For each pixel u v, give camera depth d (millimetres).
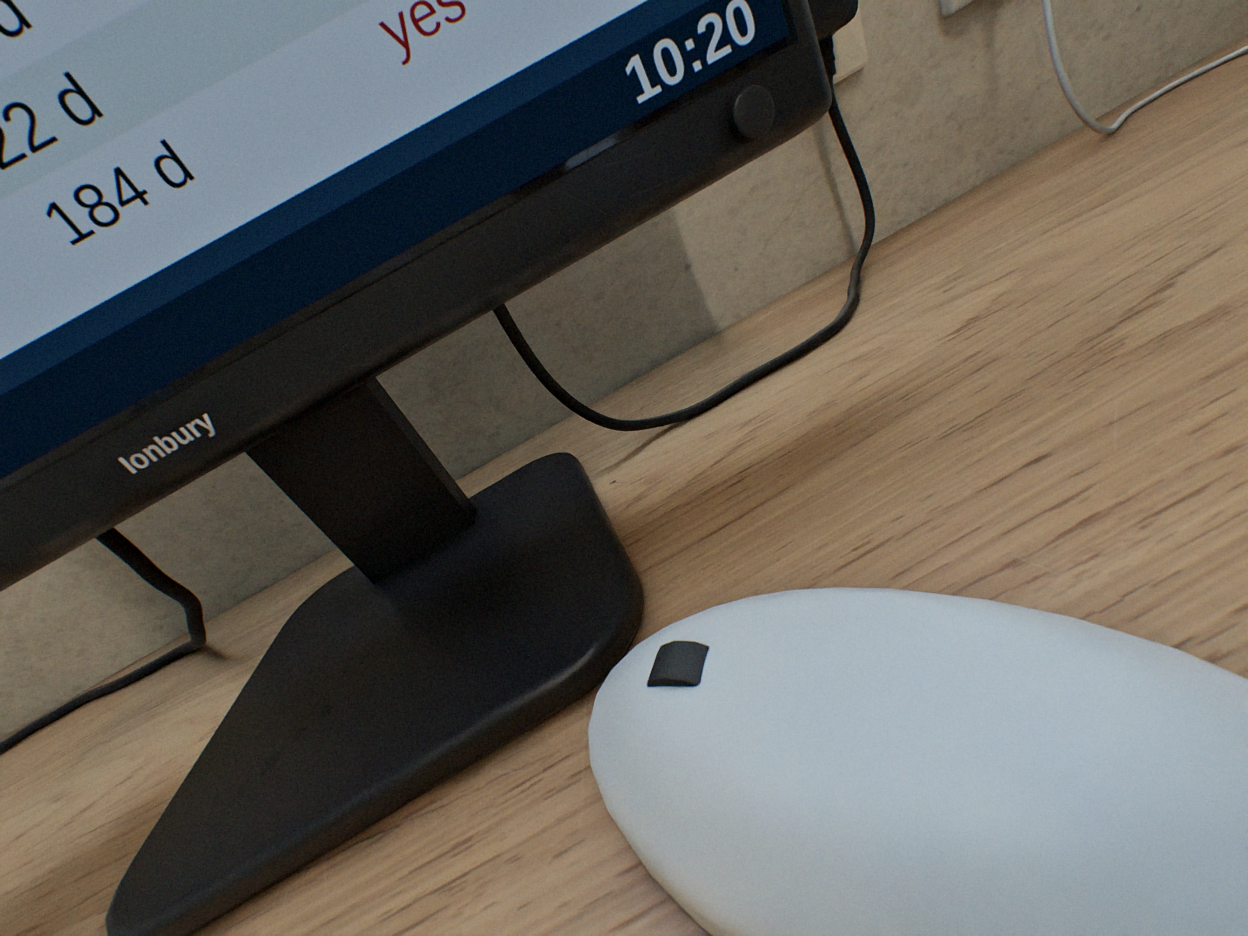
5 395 115
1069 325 160
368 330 129
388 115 114
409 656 162
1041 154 334
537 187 126
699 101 129
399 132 116
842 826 53
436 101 116
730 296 345
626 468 231
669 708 75
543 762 116
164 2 100
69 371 116
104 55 101
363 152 116
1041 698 53
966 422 145
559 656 127
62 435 120
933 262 264
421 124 116
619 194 132
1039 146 348
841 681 62
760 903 58
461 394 333
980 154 341
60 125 103
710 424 228
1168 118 276
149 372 120
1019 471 121
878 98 313
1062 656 56
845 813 54
